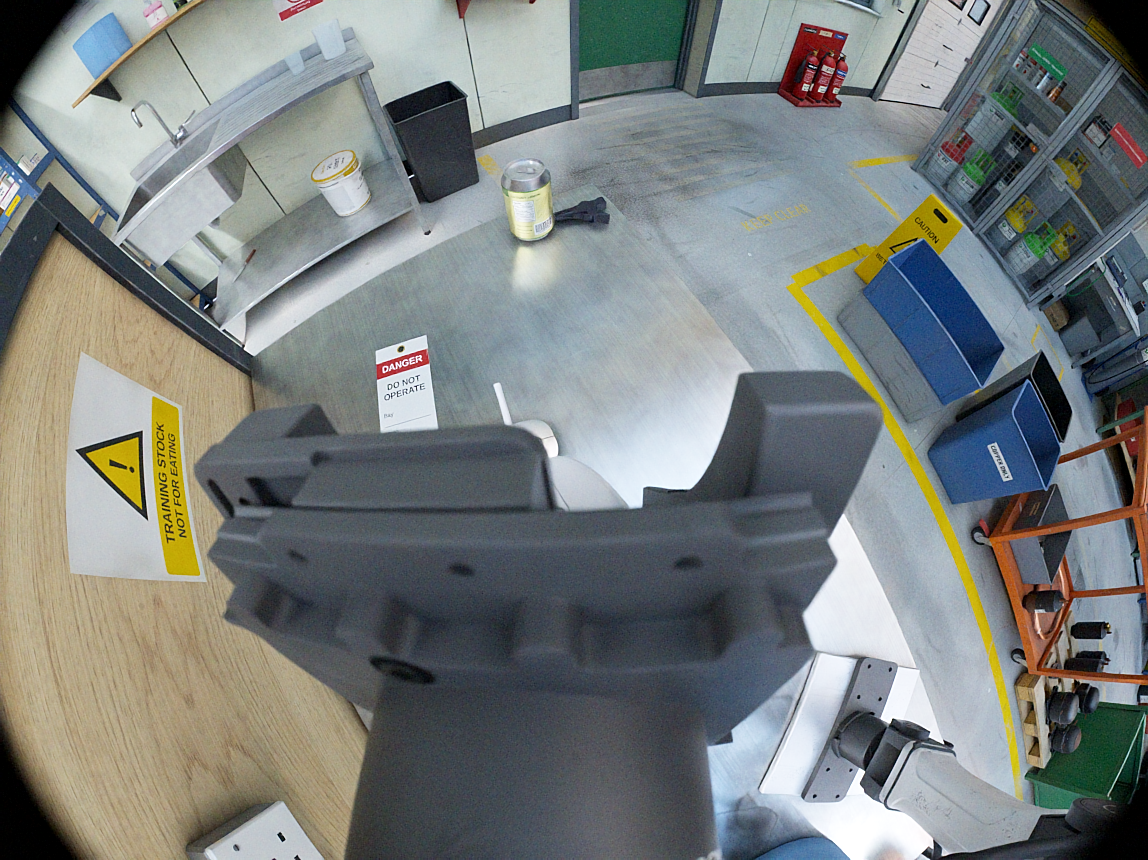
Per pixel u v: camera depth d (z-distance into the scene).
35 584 0.068
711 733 0.061
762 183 1.795
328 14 0.768
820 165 1.913
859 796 0.291
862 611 0.377
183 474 0.270
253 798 0.145
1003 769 0.767
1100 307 1.262
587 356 0.473
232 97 0.807
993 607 1.090
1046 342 1.594
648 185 1.743
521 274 0.512
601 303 0.497
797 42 1.744
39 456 0.098
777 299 1.534
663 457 0.436
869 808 0.281
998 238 1.679
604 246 0.529
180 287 1.340
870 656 0.358
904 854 0.234
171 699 0.139
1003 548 1.003
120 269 0.208
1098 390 1.410
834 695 0.336
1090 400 1.460
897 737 0.214
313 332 0.488
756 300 1.528
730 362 0.473
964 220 1.919
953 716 0.946
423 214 1.520
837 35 1.692
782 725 0.338
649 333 0.484
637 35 1.649
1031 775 0.660
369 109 1.301
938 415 1.382
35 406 0.098
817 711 0.331
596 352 0.475
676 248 1.605
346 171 1.238
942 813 0.106
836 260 1.631
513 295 0.501
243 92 0.825
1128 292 0.926
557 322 0.488
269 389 0.461
